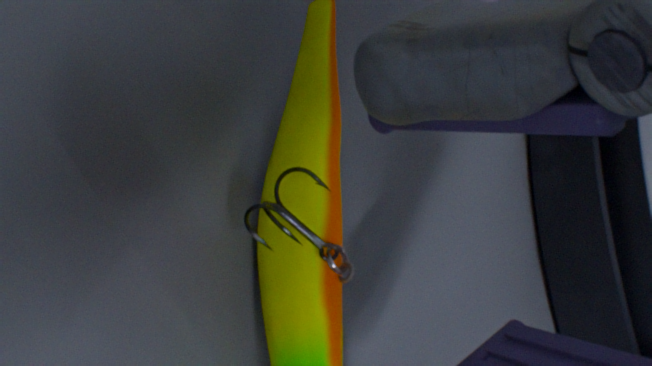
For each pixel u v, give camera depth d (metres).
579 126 0.089
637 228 0.256
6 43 0.119
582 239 0.253
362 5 0.207
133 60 0.140
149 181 0.137
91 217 0.125
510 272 0.242
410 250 0.199
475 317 0.218
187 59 0.151
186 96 0.148
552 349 0.124
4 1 0.121
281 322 0.141
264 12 0.173
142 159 0.137
